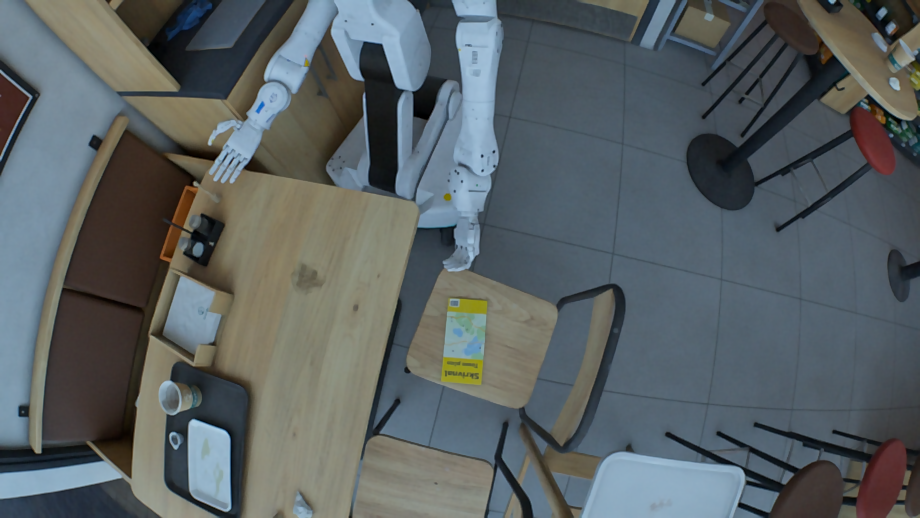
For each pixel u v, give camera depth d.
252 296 0.770
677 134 1.757
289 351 0.732
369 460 0.906
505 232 1.593
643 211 1.619
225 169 0.879
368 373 0.720
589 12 1.845
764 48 1.242
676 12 1.649
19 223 0.503
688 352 1.413
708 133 1.764
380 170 1.182
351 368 0.723
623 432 1.319
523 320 1.031
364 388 0.710
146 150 0.930
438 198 1.233
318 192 0.850
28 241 0.543
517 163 1.697
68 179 0.669
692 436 1.294
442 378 0.978
